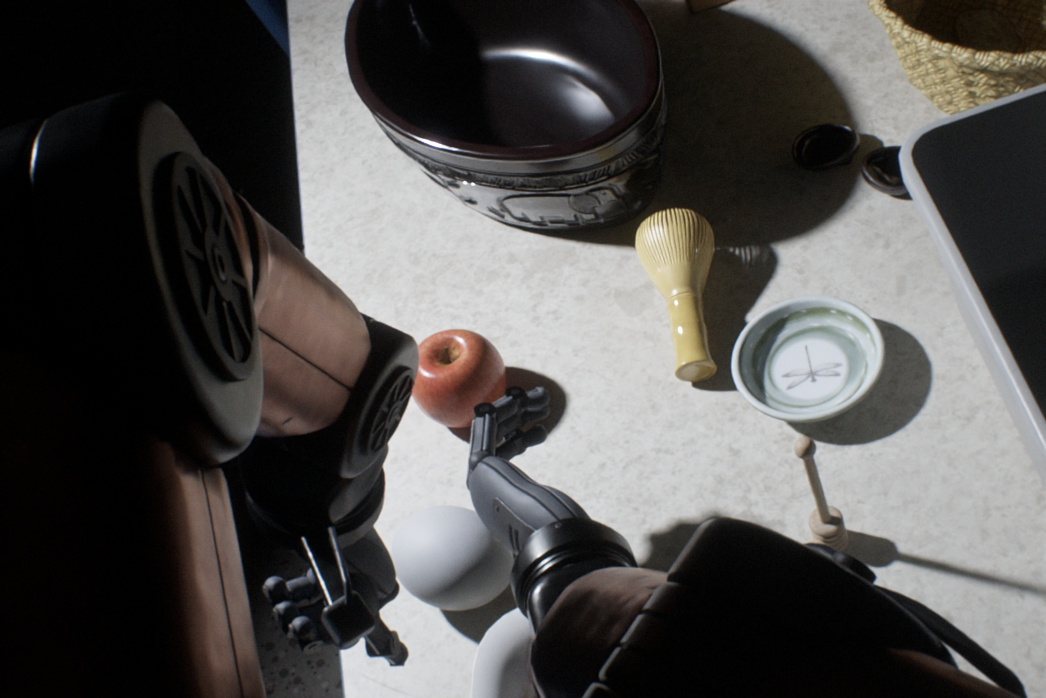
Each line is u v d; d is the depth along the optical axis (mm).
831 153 1133
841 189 1117
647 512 1001
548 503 852
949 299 1036
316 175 1270
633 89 1188
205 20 2532
